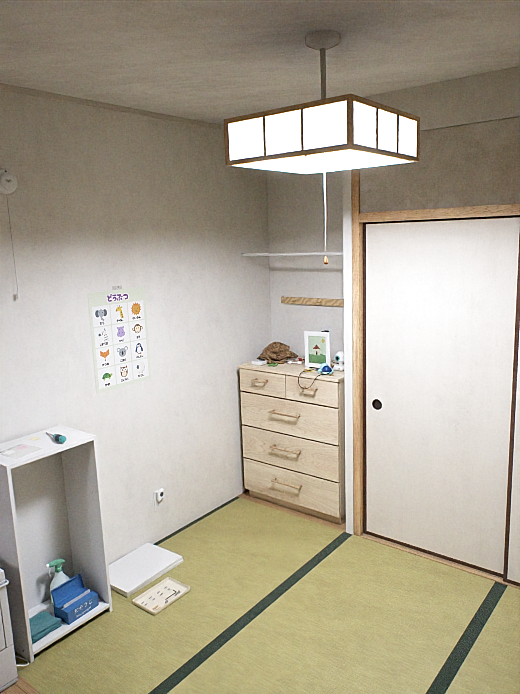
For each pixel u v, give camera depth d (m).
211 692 2.224
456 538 2.999
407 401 3.040
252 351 3.896
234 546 3.267
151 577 2.950
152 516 3.301
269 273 3.969
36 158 2.557
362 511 3.323
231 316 3.693
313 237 3.702
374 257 3.018
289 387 3.483
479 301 2.721
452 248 2.758
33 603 2.711
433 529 3.073
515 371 2.645
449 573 2.939
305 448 3.486
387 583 2.874
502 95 2.470
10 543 2.342
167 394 3.310
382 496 3.235
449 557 3.041
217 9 1.702
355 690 2.209
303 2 1.673
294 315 3.899
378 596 2.774
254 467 3.776
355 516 3.320
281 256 3.883
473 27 1.930
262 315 3.948
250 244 3.780
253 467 3.782
